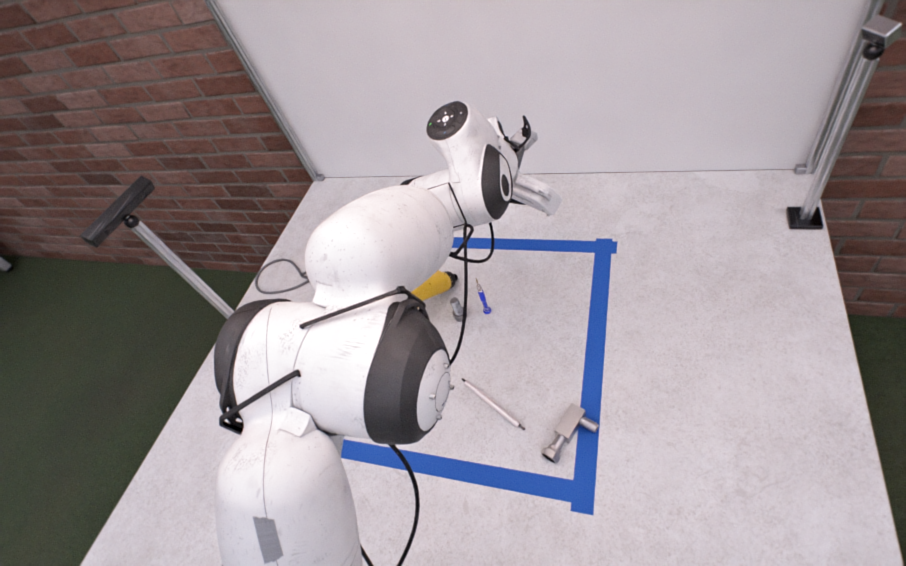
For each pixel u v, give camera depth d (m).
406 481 0.939
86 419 2.202
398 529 0.889
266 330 0.418
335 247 0.422
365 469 0.974
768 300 0.982
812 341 0.912
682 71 1.055
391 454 0.980
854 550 0.714
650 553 0.773
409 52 1.187
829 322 0.925
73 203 2.450
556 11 1.024
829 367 0.876
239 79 1.525
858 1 0.877
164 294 2.607
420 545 0.863
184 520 1.003
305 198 1.587
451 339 1.113
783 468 0.799
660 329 1.002
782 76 1.010
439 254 0.508
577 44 1.067
